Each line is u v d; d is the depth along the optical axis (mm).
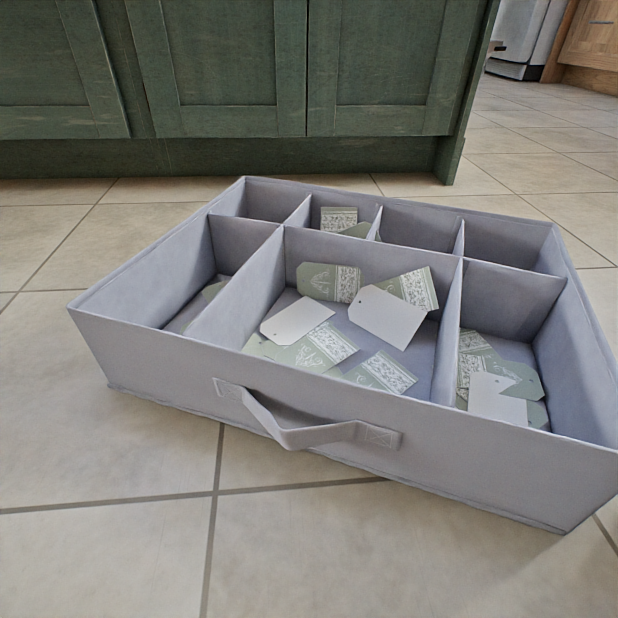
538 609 242
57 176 843
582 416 293
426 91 723
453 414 238
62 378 388
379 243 425
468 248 509
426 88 720
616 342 445
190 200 761
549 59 2132
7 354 414
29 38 616
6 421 347
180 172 863
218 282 523
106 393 374
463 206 757
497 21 2326
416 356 416
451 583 253
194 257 477
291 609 240
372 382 381
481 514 288
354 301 467
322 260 469
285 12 619
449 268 415
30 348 422
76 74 653
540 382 377
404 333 426
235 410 327
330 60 669
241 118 717
